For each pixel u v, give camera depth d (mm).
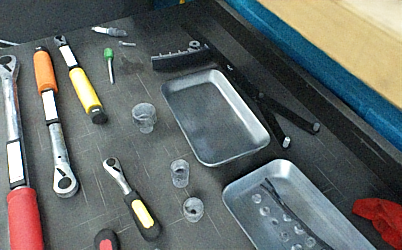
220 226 422
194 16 777
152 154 502
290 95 587
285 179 459
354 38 88
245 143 504
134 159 496
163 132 532
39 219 410
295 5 104
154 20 768
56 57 675
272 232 407
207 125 530
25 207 405
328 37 96
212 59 662
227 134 517
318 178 469
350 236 392
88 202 448
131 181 470
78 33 735
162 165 488
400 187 436
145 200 449
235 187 436
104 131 535
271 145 510
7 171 485
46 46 702
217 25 749
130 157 499
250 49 663
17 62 621
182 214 434
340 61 95
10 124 505
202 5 795
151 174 477
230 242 407
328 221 414
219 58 654
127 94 595
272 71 618
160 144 515
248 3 699
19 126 510
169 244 407
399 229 371
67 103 581
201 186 462
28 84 618
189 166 486
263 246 395
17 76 635
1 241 413
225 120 537
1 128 543
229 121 535
